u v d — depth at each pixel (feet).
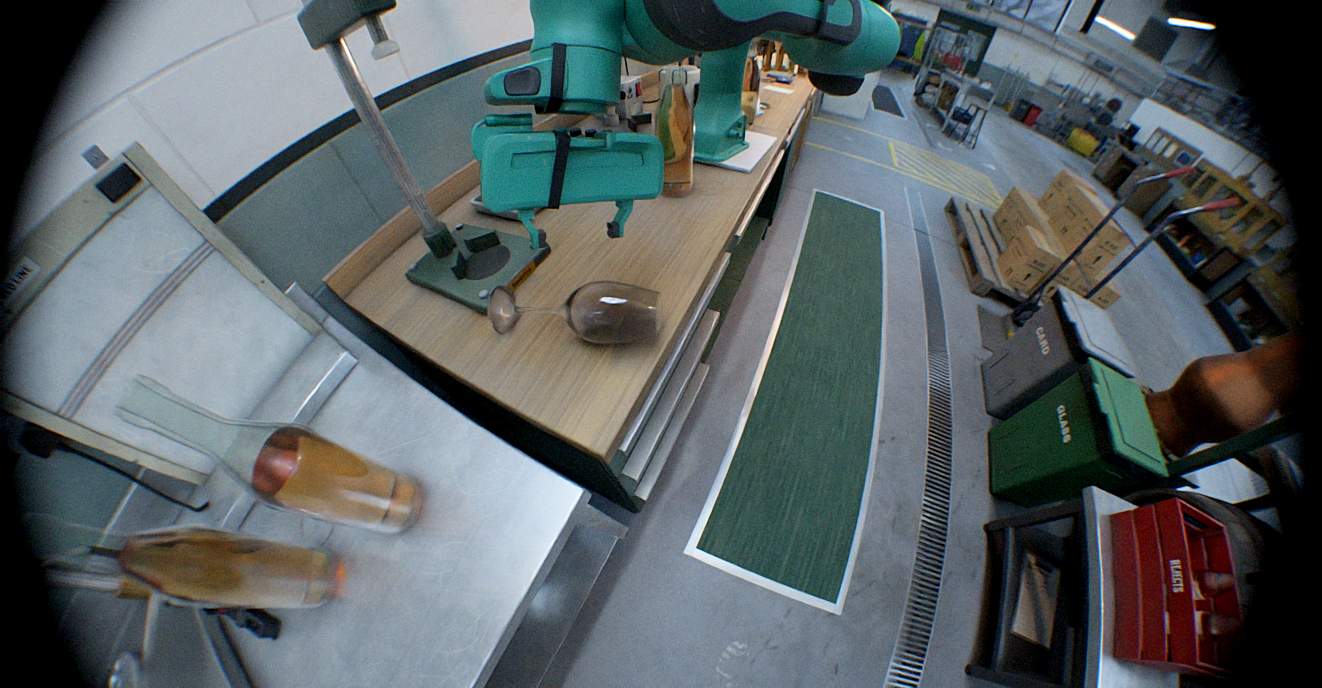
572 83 0.736
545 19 0.638
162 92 0.477
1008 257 4.888
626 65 3.269
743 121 2.321
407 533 0.992
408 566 0.927
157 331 0.670
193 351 0.838
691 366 2.209
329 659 0.704
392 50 0.743
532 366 1.379
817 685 2.445
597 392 1.299
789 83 4.163
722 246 1.778
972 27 17.816
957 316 5.018
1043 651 1.815
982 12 16.125
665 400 2.079
